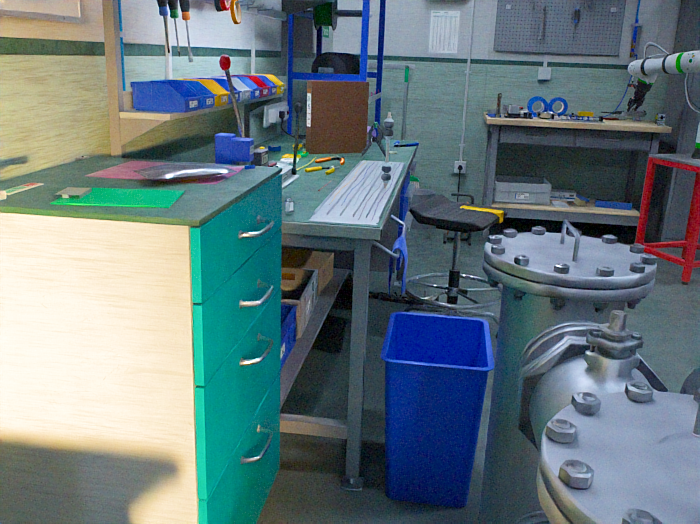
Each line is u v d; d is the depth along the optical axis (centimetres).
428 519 191.8
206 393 127.2
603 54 503.8
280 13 343.9
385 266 339.0
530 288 144.5
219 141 193.0
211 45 265.7
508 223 546.5
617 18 495.9
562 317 148.0
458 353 219.0
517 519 163.9
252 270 152.4
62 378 129.0
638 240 440.4
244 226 143.6
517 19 505.5
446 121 535.1
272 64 357.7
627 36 500.4
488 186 488.6
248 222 146.4
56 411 131.2
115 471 133.1
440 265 428.4
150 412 128.3
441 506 197.6
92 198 128.3
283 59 362.7
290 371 228.4
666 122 499.4
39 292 124.6
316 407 250.3
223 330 134.6
